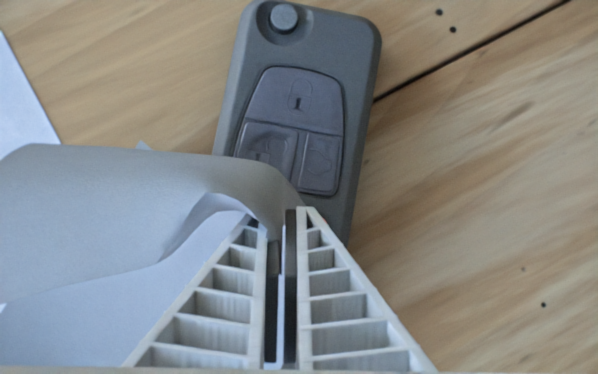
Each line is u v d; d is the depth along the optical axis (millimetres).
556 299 289
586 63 304
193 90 291
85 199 192
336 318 159
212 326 149
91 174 199
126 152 213
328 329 148
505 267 289
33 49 289
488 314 286
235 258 178
